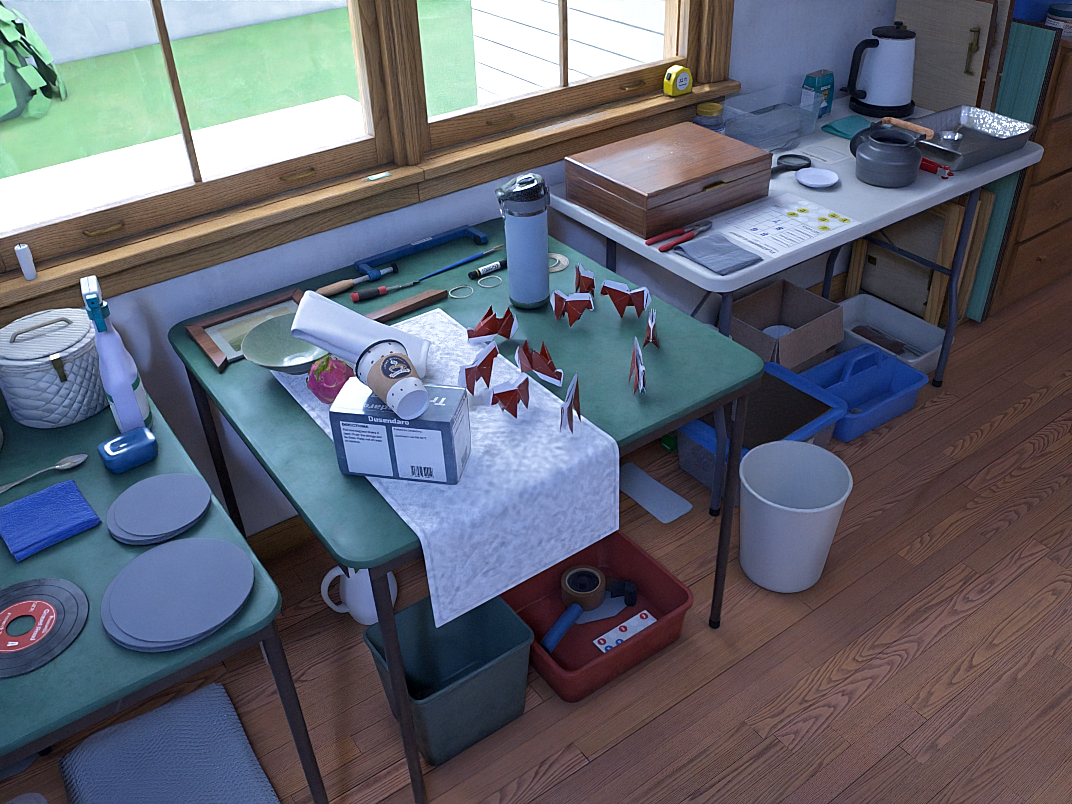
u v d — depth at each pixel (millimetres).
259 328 1714
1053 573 2197
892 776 1786
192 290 1887
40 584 1282
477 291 1927
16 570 1309
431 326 1811
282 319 1739
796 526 2030
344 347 1575
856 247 3162
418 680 1963
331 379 1537
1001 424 2672
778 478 2242
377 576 1334
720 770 1812
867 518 2375
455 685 1708
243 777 1828
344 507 1400
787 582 2152
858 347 2831
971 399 2775
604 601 2169
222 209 1888
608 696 1962
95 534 1366
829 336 2850
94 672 1159
